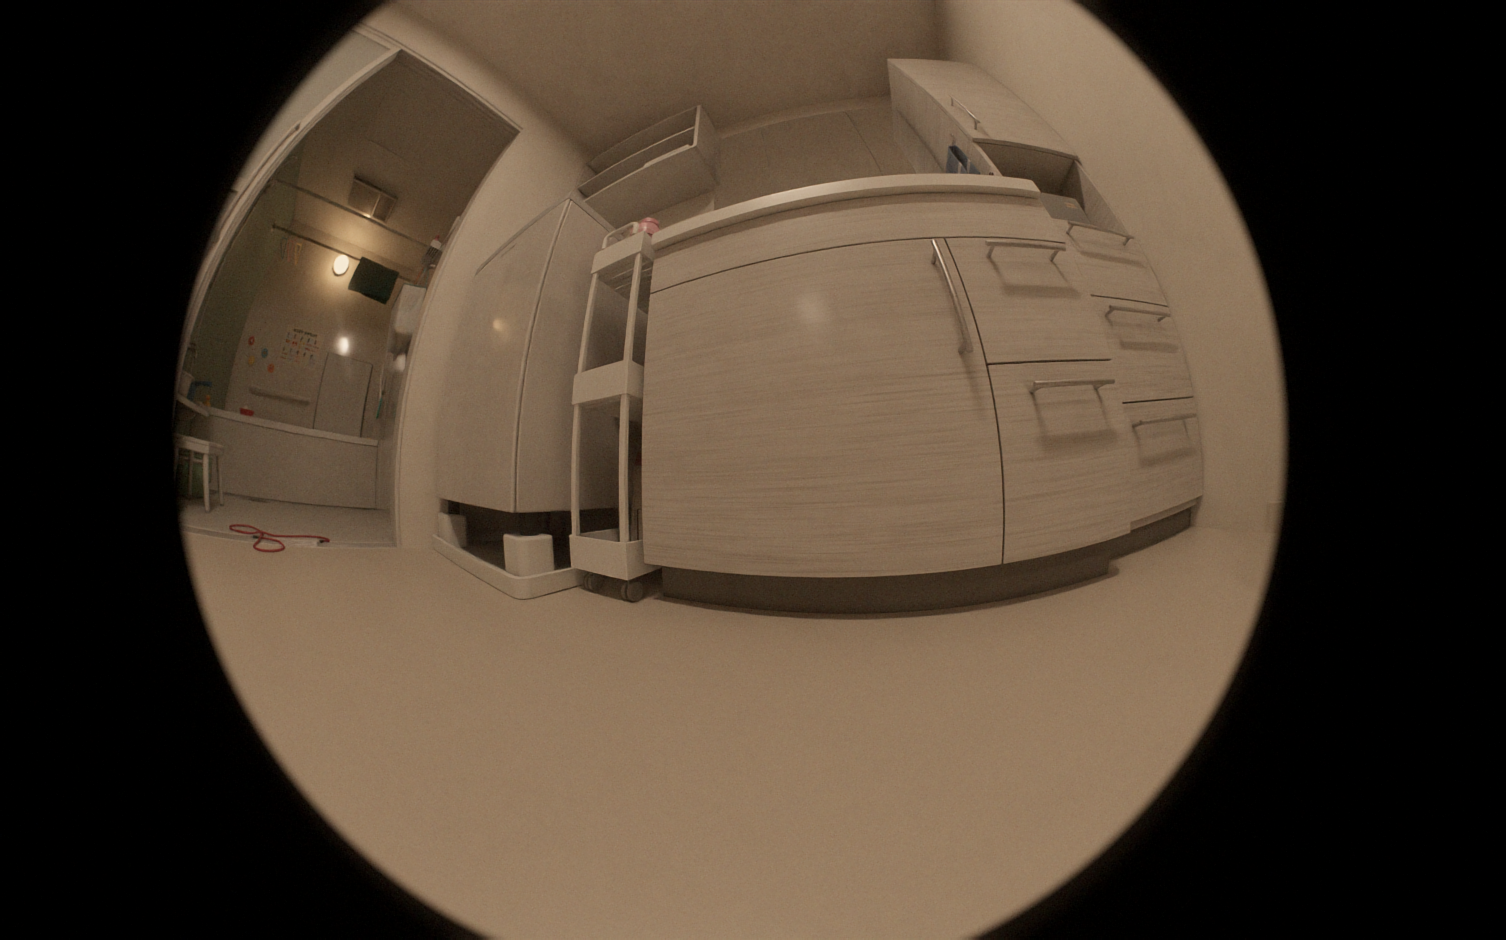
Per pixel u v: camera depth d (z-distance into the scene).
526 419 0.566
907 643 0.320
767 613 0.493
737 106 1.165
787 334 0.498
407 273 1.657
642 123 1.234
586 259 0.725
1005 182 0.335
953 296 0.361
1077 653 0.147
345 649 0.118
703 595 0.556
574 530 0.587
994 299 0.368
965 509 0.362
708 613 0.501
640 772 0.143
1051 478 0.308
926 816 0.070
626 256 0.638
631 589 0.542
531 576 0.504
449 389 0.749
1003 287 0.361
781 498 0.468
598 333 0.780
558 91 0.858
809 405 0.470
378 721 0.071
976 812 0.054
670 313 0.595
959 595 0.388
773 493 0.473
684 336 0.574
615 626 0.426
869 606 0.444
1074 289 0.297
